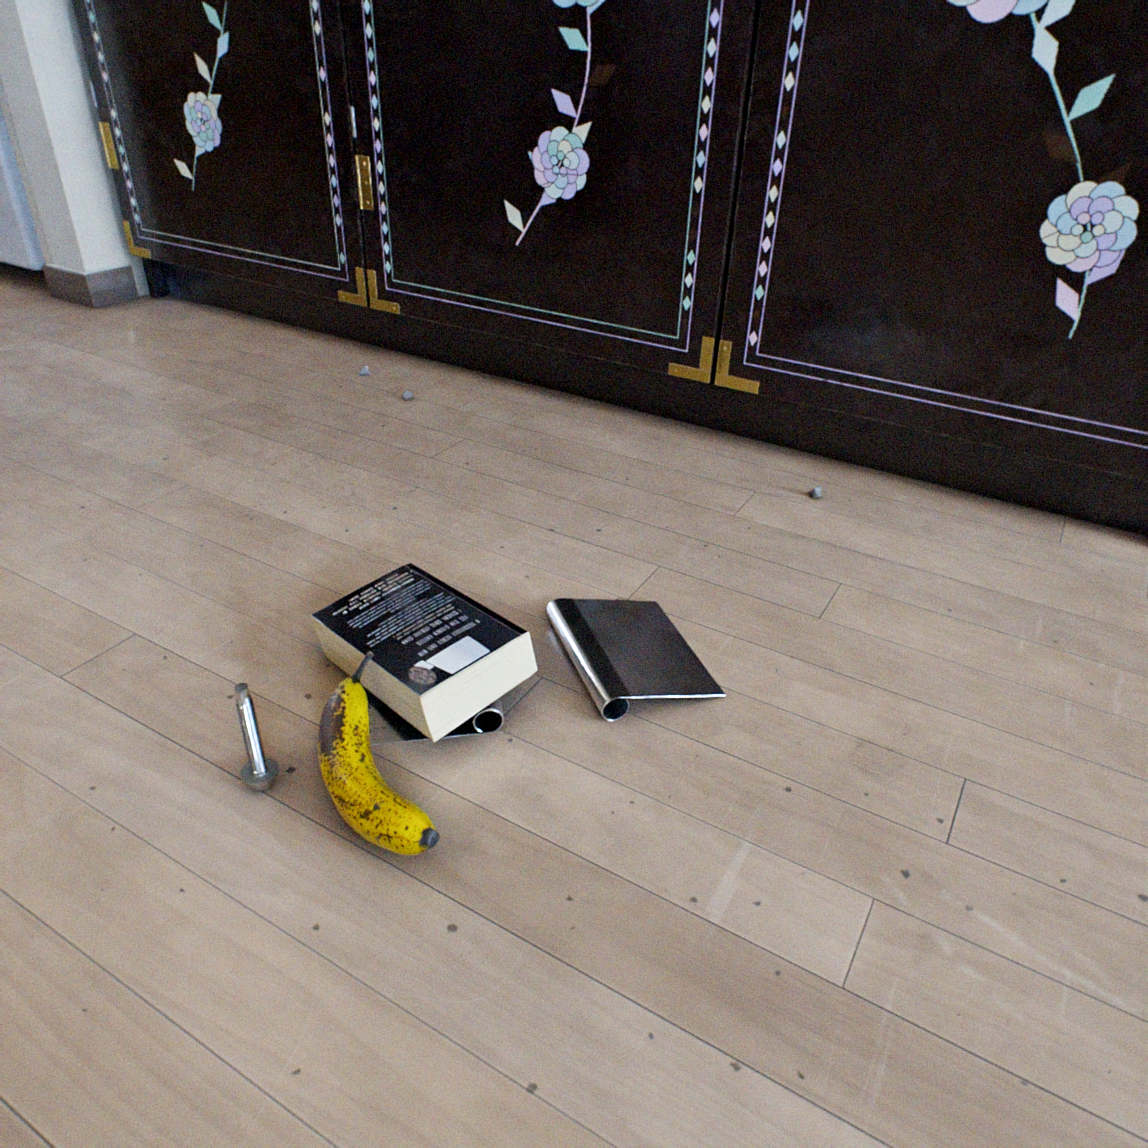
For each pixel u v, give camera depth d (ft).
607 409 4.280
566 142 3.665
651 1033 1.654
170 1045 1.608
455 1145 1.480
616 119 3.513
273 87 4.316
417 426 4.036
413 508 3.370
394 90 3.975
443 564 3.035
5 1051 1.590
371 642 2.343
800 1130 1.517
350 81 4.073
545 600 2.867
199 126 4.684
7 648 2.572
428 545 3.140
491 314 4.256
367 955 1.773
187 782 2.151
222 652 2.586
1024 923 1.883
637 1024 1.668
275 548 3.091
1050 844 2.068
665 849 2.022
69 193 5.111
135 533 3.149
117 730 2.297
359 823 1.941
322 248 4.624
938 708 2.470
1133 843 2.079
